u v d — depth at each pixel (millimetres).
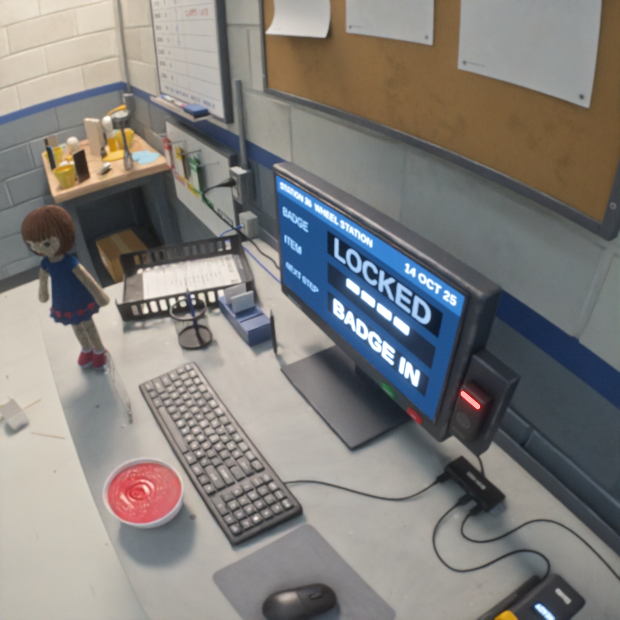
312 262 891
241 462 838
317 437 908
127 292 1286
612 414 631
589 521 697
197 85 1467
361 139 918
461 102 637
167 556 706
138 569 682
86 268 2275
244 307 1147
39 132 2440
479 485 780
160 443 897
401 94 734
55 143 2284
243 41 1140
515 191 623
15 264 2832
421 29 624
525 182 605
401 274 670
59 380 1028
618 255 544
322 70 882
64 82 2340
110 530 738
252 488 795
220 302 1181
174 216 2482
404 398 797
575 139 505
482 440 658
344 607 633
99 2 2134
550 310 683
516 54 513
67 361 1078
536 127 548
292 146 1167
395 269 678
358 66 788
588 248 581
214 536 741
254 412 960
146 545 720
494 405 609
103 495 729
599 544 672
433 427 751
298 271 958
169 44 1551
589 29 406
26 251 2830
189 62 1451
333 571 685
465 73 603
